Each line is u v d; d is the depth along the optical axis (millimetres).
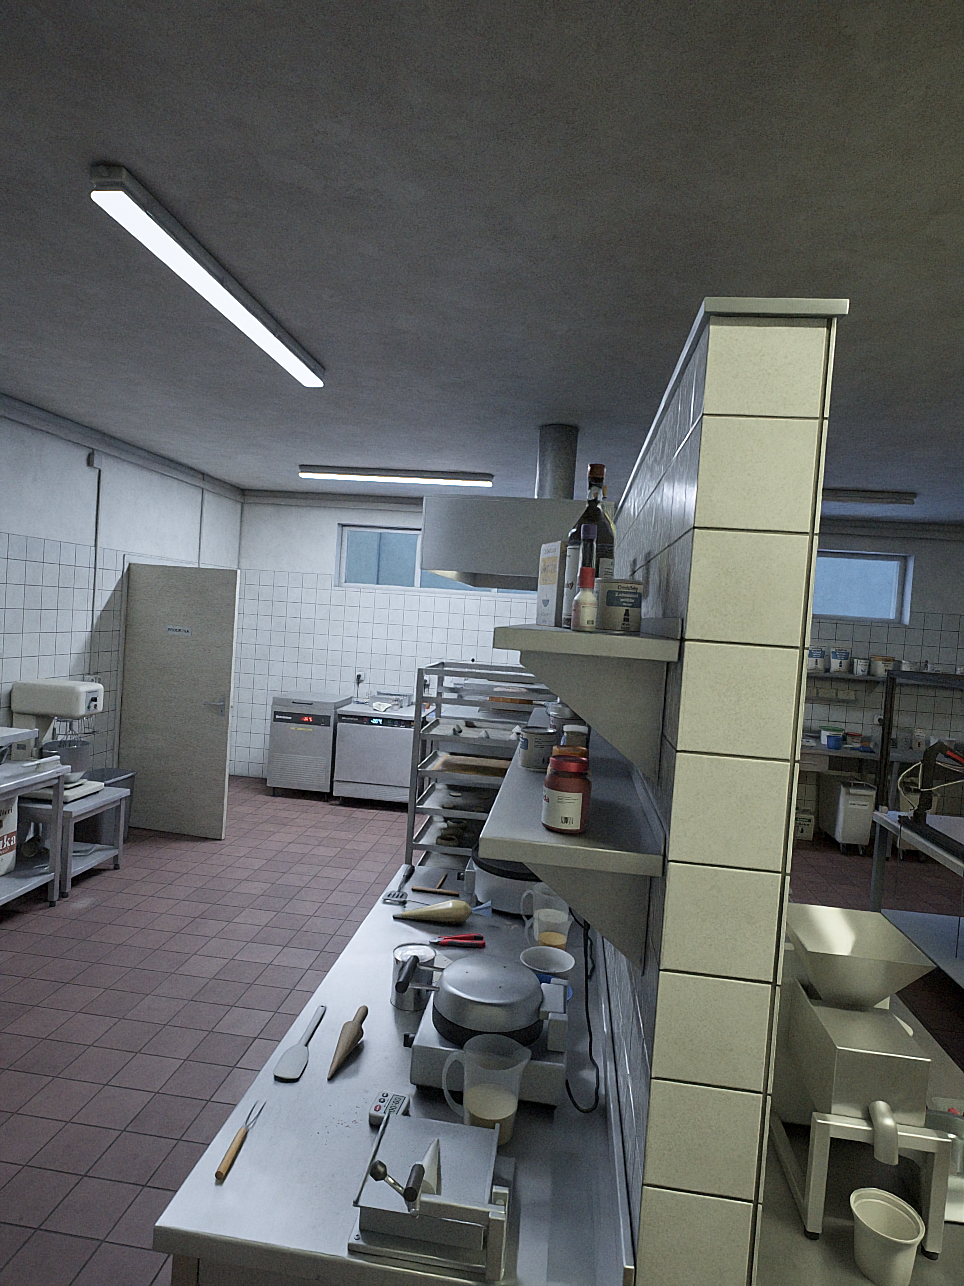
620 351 2926
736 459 966
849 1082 1185
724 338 964
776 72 1416
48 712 4369
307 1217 1116
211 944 3816
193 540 6499
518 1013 1428
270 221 2106
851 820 6134
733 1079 986
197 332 3039
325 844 5519
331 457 5453
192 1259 1093
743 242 2043
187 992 3341
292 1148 1255
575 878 1168
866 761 6647
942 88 1428
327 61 1468
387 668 7230
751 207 1872
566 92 1509
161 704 5527
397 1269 1041
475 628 7115
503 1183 1194
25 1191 2189
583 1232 1124
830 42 1336
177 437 5123
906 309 2385
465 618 7124
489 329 2793
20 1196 2170
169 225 2096
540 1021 1473
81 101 1641
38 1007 3142
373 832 5893
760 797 973
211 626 5429
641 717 1149
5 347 3407
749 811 975
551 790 1089
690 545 989
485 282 2399
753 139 1613
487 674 2706
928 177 1703
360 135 1692
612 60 1414
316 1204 1142
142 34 1431
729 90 1472
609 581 1094
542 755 1511
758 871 977
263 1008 3253
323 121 1652
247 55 1467
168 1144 2414
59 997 3229
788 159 1673
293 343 3025
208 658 5439
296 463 5786
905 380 3031
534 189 1859
